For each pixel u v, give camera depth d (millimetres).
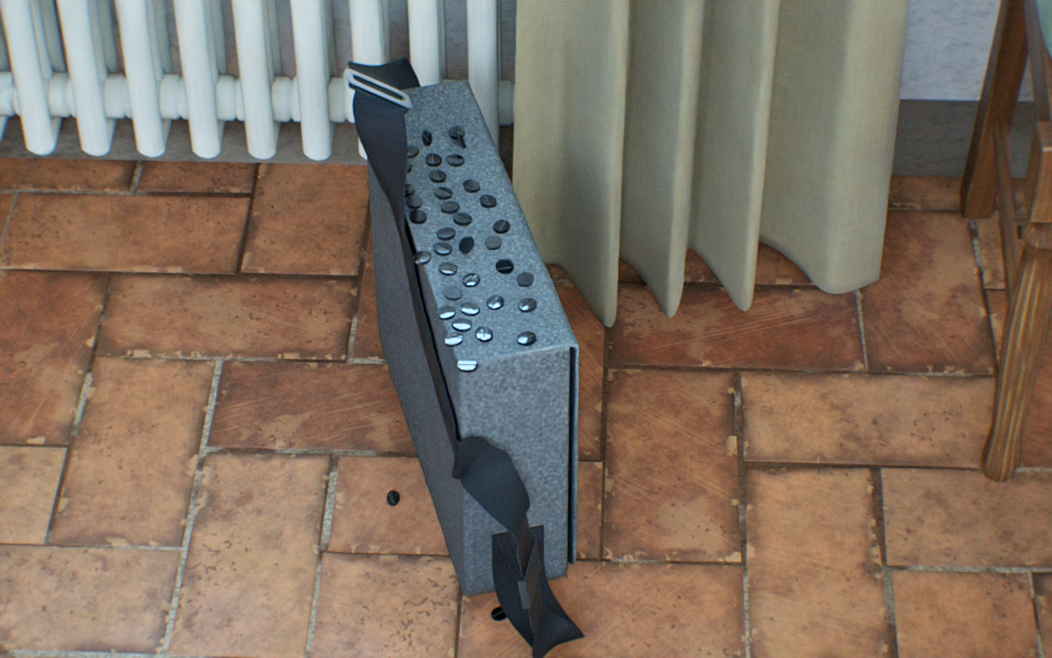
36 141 2538
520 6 2271
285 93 2534
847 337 2523
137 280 2599
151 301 2573
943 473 2374
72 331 2540
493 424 2086
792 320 2543
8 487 2371
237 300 2573
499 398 2067
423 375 2249
